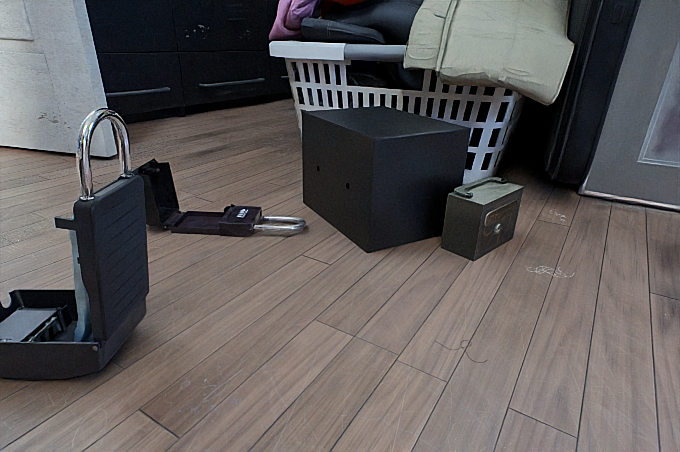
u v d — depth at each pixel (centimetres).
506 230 71.1
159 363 45.0
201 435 37.1
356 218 69.0
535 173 109.8
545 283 61.0
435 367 45.1
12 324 45.9
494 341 49.1
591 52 76.1
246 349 47.0
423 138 64.4
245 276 61.0
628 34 72.8
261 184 98.2
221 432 37.4
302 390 41.8
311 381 42.9
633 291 59.6
